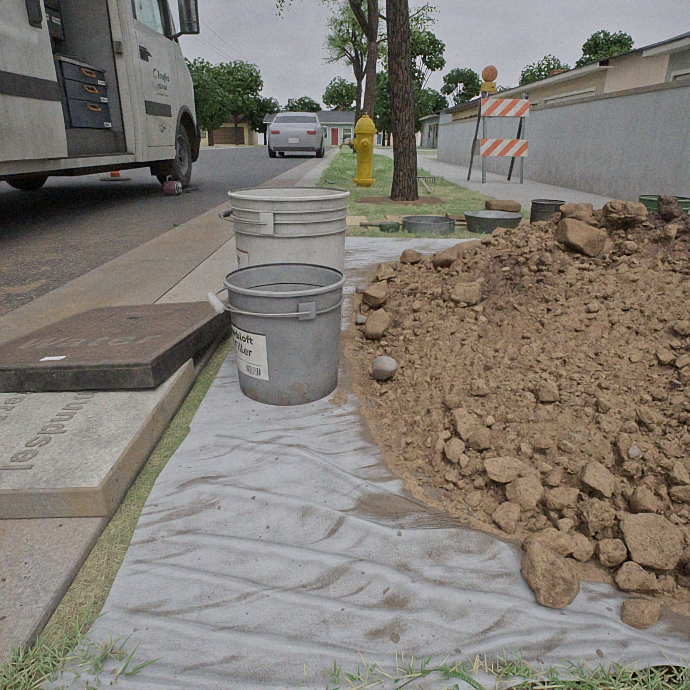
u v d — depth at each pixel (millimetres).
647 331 1052
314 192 1361
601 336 1077
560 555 585
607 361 1008
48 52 2724
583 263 1331
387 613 544
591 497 703
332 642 516
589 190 5446
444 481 752
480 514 700
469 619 542
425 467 796
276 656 492
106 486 670
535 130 7001
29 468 701
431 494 739
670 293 1112
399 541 632
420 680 465
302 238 1148
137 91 3919
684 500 650
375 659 492
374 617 541
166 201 4345
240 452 823
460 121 11504
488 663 490
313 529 668
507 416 830
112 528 676
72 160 3124
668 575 586
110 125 3918
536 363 1011
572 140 5856
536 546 581
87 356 941
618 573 578
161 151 4504
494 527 675
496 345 1055
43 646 485
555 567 561
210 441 857
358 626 535
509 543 643
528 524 671
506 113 6177
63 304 1606
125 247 2460
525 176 7388
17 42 2461
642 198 2459
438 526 679
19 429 803
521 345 1083
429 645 517
